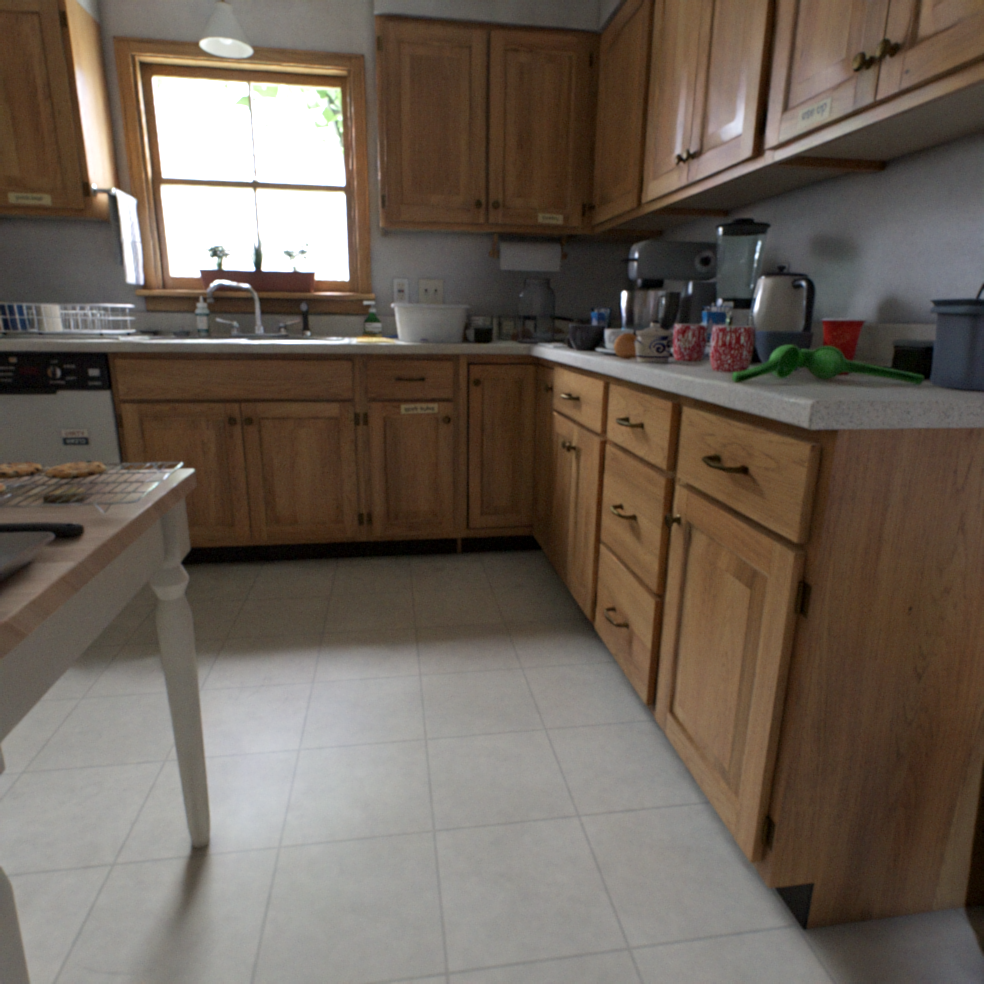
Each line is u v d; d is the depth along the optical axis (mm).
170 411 2488
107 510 888
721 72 1696
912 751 1067
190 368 2459
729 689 1170
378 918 1144
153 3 2652
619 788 1471
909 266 1517
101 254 2854
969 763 1093
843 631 984
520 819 1375
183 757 1226
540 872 1244
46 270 2838
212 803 1407
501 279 3140
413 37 2540
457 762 1548
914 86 1094
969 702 1059
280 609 2338
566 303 3217
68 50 2399
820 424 888
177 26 2684
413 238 3032
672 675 1414
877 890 1137
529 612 2343
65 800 1410
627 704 1792
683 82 1918
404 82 2580
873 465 918
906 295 1528
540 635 2175
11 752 1560
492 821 1369
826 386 1085
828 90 1293
